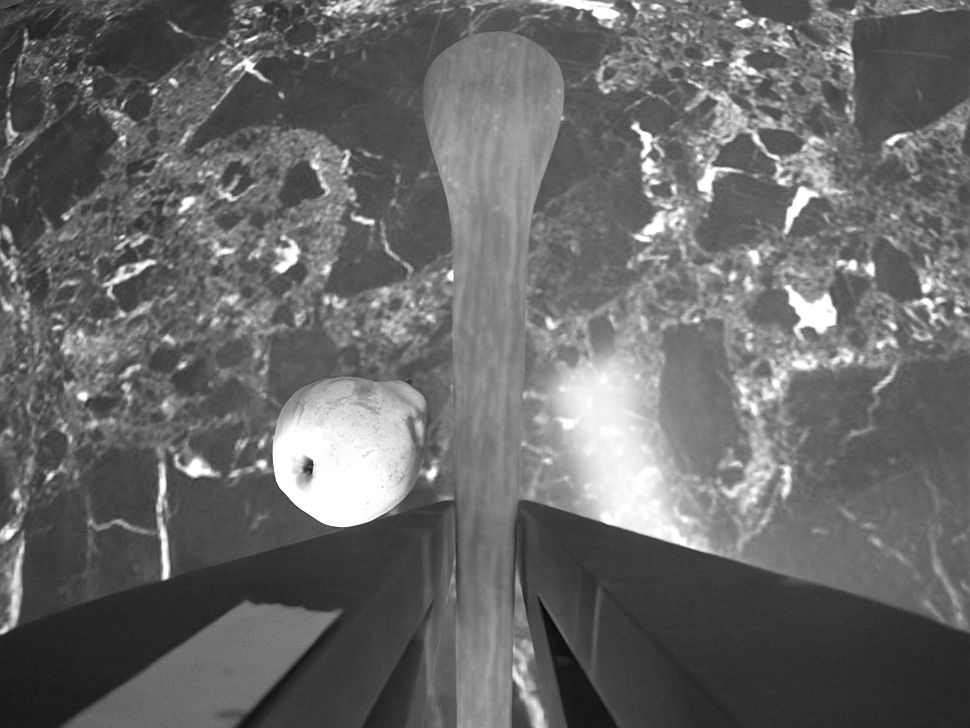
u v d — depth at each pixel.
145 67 0.490
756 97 0.431
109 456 0.367
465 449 0.086
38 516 0.356
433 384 0.368
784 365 0.357
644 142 0.422
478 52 0.102
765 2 0.466
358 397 0.302
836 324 0.363
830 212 0.392
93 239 0.428
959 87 0.424
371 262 0.402
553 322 0.377
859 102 0.424
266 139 0.449
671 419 0.350
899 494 0.325
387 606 0.054
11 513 0.358
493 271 0.089
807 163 0.407
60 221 0.437
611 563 0.058
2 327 0.408
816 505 0.326
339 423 0.290
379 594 0.051
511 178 0.092
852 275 0.374
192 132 0.458
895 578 0.309
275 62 0.478
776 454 0.338
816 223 0.389
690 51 0.451
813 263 0.379
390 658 0.056
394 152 0.434
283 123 0.453
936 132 0.410
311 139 0.445
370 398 0.305
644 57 0.451
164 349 0.391
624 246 0.393
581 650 0.058
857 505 0.325
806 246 0.384
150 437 0.369
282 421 0.303
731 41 0.452
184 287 0.407
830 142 0.412
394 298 0.391
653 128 0.426
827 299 0.370
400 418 0.306
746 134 0.419
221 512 0.349
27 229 0.438
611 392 0.359
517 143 0.093
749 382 0.354
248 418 0.369
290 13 0.499
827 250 0.382
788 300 0.371
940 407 0.340
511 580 0.085
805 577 0.314
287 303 0.396
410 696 0.067
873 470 0.331
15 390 0.389
